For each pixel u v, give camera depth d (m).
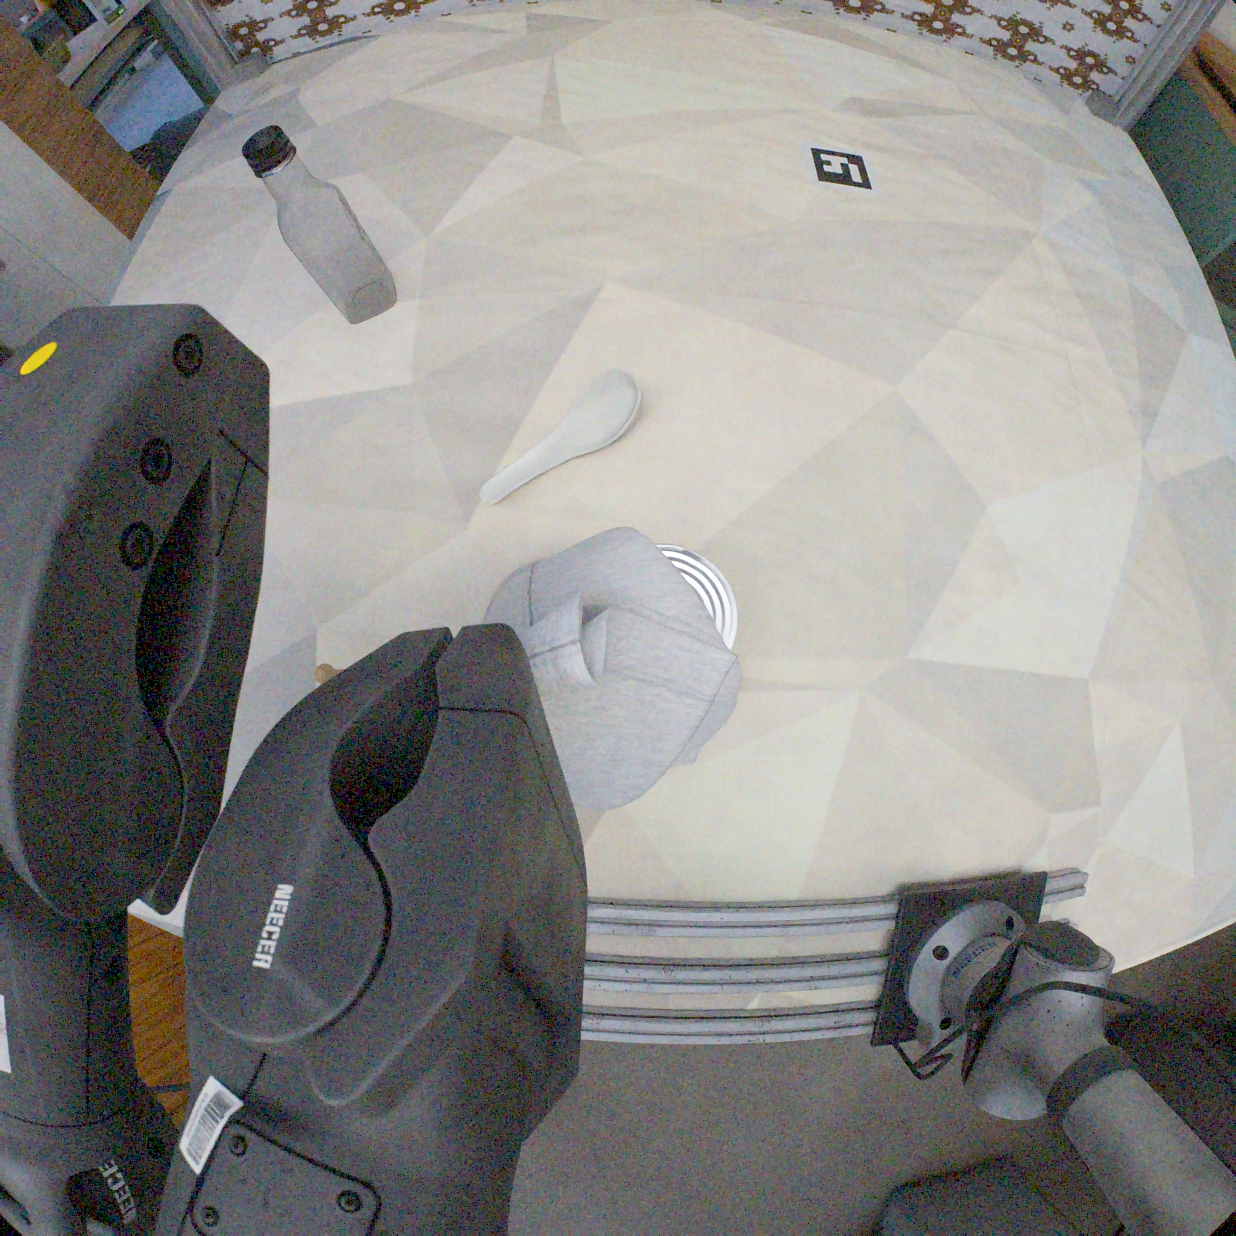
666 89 0.462
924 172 0.437
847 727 0.380
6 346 1.320
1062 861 0.355
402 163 0.462
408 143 0.467
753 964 0.354
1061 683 0.374
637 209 0.438
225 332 0.090
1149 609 0.375
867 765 0.376
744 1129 1.070
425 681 0.142
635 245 0.433
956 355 0.410
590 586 0.282
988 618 0.383
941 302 0.416
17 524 0.057
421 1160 0.058
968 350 0.410
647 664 0.249
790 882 0.368
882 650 0.385
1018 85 0.462
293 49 0.511
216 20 0.401
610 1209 1.042
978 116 0.451
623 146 0.450
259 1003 0.064
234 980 0.067
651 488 0.406
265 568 0.413
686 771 0.381
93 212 0.885
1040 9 0.339
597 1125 1.090
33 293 1.099
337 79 0.498
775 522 0.399
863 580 0.391
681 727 0.269
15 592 0.055
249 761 0.109
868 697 0.381
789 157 0.442
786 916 0.346
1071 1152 0.946
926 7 0.416
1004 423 0.401
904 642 0.385
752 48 0.471
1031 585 0.384
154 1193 0.072
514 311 0.429
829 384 0.410
